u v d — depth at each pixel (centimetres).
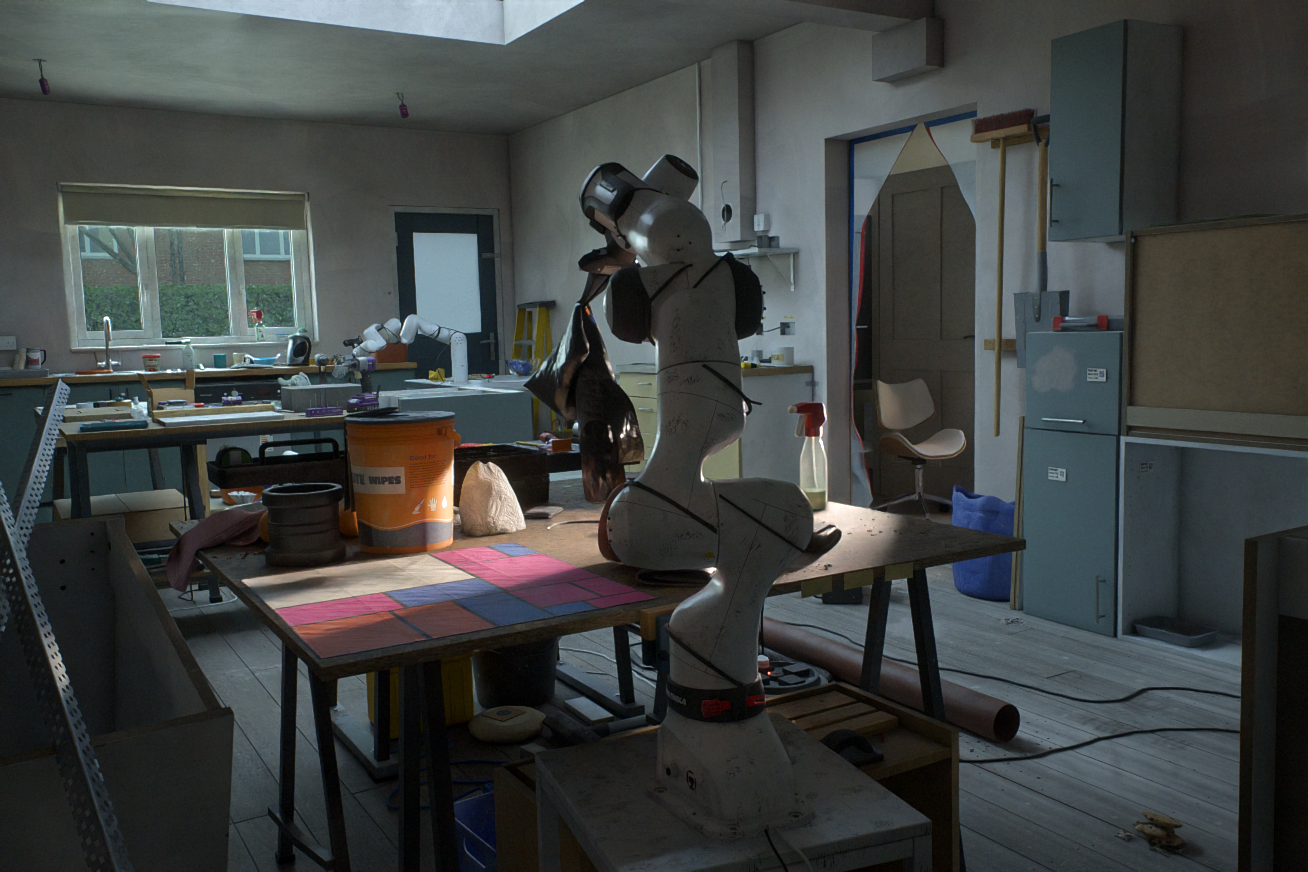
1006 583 445.4
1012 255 465.1
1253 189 377.4
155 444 475.6
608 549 179.3
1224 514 389.8
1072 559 407.6
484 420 473.4
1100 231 391.6
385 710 289.3
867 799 135.3
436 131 853.1
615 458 211.4
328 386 472.0
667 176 186.4
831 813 131.8
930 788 202.0
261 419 425.5
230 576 182.1
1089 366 395.3
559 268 824.6
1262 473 377.3
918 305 676.5
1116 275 424.0
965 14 477.2
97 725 193.6
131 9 519.9
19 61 615.0
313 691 219.7
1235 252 348.2
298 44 587.8
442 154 856.9
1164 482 398.2
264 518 205.0
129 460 707.0
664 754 138.5
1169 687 341.1
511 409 479.8
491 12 592.0
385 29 563.8
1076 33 394.0
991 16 465.5
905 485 695.9
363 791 282.2
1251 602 140.4
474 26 587.8
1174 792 269.6
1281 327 337.8
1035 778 278.8
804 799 133.7
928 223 664.7
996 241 471.7
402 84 688.9
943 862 200.7
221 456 224.5
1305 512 366.3
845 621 424.7
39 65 612.0
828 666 356.1
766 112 598.9
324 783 219.5
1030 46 449.9
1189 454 399.2
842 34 543.4
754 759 130.1
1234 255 348.6
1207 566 396.8
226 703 351.1
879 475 719.9
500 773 182.7
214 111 761.6
